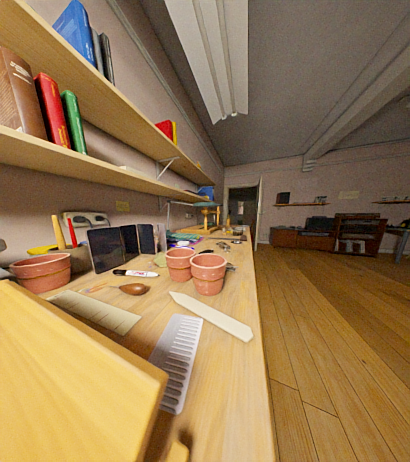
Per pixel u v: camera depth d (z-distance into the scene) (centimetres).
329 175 241.7
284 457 38.2
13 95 25.3
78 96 39.7
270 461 7.5
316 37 83.8
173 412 9.4
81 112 45.9
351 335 76.2
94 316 18.2
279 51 90.9
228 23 49.7
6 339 9.5
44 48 28.2
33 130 27.1
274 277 145.9
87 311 19.2
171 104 101.1
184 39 52.2
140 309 19.7
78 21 32.8
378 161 214.7
